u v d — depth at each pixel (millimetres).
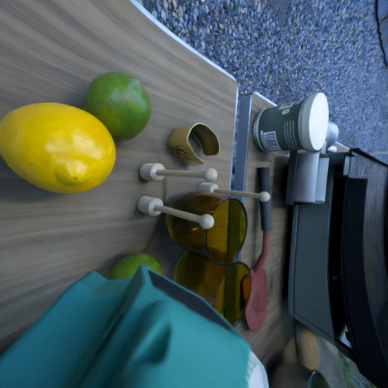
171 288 62
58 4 188
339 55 2982
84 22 197
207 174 163
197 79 291
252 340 447
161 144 256
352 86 3628
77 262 201
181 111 275
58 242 190
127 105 164
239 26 1511
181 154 258
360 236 419
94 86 163
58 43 185
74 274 201
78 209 198
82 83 194
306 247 488
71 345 74
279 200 505
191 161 263
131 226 236
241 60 1565
